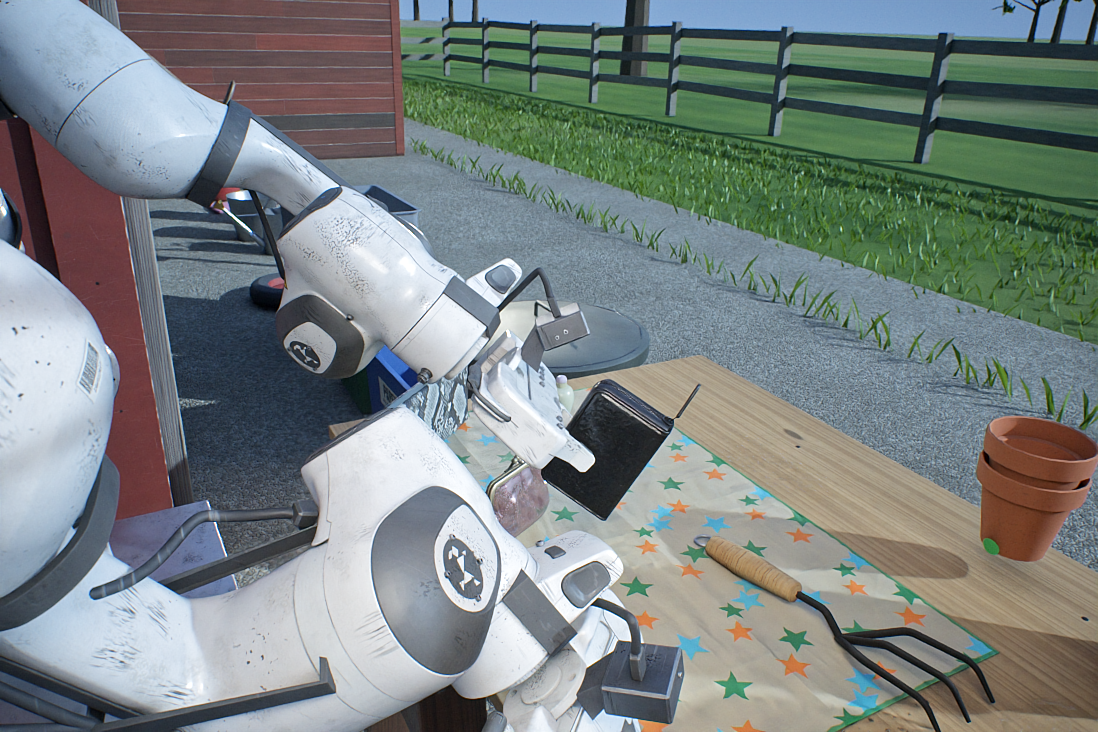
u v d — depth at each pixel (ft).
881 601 2.768
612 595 1.990
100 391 0.930
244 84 24.349
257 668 1.310
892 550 3.049
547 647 1.629
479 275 2.347
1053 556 3.043
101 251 5.736
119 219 5.719
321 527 1.417
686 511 3.248
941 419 9.860
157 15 22.726
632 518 3.188
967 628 2.661
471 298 2.256
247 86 24.406
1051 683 2.445
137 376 6.141
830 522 3.211
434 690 1.334
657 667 1.650
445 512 1.410
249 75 24.328
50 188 5.463
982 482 2.817
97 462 0.959
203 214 18.677
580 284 14.515
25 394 0.826
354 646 1.261
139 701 1.258
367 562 1.285
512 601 1.602
